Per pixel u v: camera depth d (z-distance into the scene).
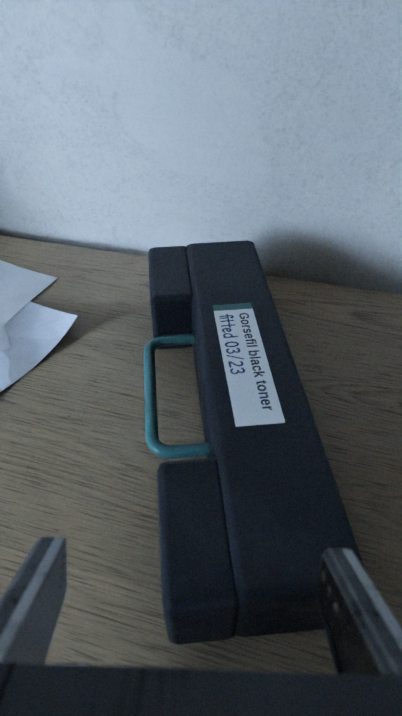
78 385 0.367
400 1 0.322
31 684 0.082
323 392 0.359
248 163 0.423
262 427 0.266
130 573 0.265
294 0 0.337
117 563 0.269
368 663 0.110
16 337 0.407
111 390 0.363
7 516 0.291
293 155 0.408
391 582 0.260
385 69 0.349
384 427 0.335
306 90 0.372
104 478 0.309
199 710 0.079
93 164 0.465
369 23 0.334
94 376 0.374
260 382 0.290
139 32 0.377
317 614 0.222
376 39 0.339
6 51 0.415
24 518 0.289
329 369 0.376
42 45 0.403
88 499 0.298
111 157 0.455
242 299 0.350
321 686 0.084
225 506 0.234
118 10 0.371
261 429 0.265
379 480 0.305
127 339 0.404
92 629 0.245
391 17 0.328
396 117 0.368
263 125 0.398
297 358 0.386
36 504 0.296
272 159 0.415
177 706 0.079
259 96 0.384
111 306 0.437
